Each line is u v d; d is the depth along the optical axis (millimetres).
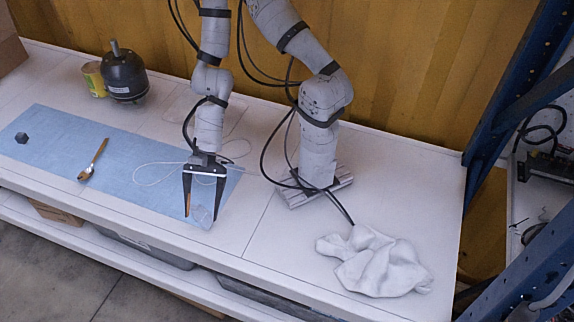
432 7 1022
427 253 970
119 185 1098
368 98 1348
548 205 977
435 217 1041
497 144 1131
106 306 1807
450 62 1143
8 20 1406
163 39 1505
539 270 550
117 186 1096
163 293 1854
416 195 1089
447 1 998
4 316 1766
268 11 848
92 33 1614
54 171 1129
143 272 1253
